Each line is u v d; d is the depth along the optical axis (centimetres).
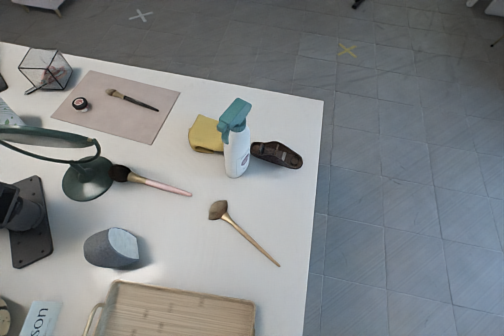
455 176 153.5
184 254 55.2
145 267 53.6
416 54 206.7
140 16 217.0
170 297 50.8
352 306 118.3
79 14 215.4
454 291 122.9
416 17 231.5
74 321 48.6
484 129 171.8
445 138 167.0
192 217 59.1
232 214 59.8
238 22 218.0
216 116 73.5
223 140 48.8
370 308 118.2
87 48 195.8
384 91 185.4
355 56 202.4
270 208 60.9
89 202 59.9
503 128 172.9
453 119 175.1
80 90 75.9
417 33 220.1
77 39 200.2
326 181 148.9
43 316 46.4
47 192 60.7
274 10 228.4
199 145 64.6
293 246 56.8
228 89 78.6
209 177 64.2
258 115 74.2
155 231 57.3
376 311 117.7
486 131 171.1
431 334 114.1
